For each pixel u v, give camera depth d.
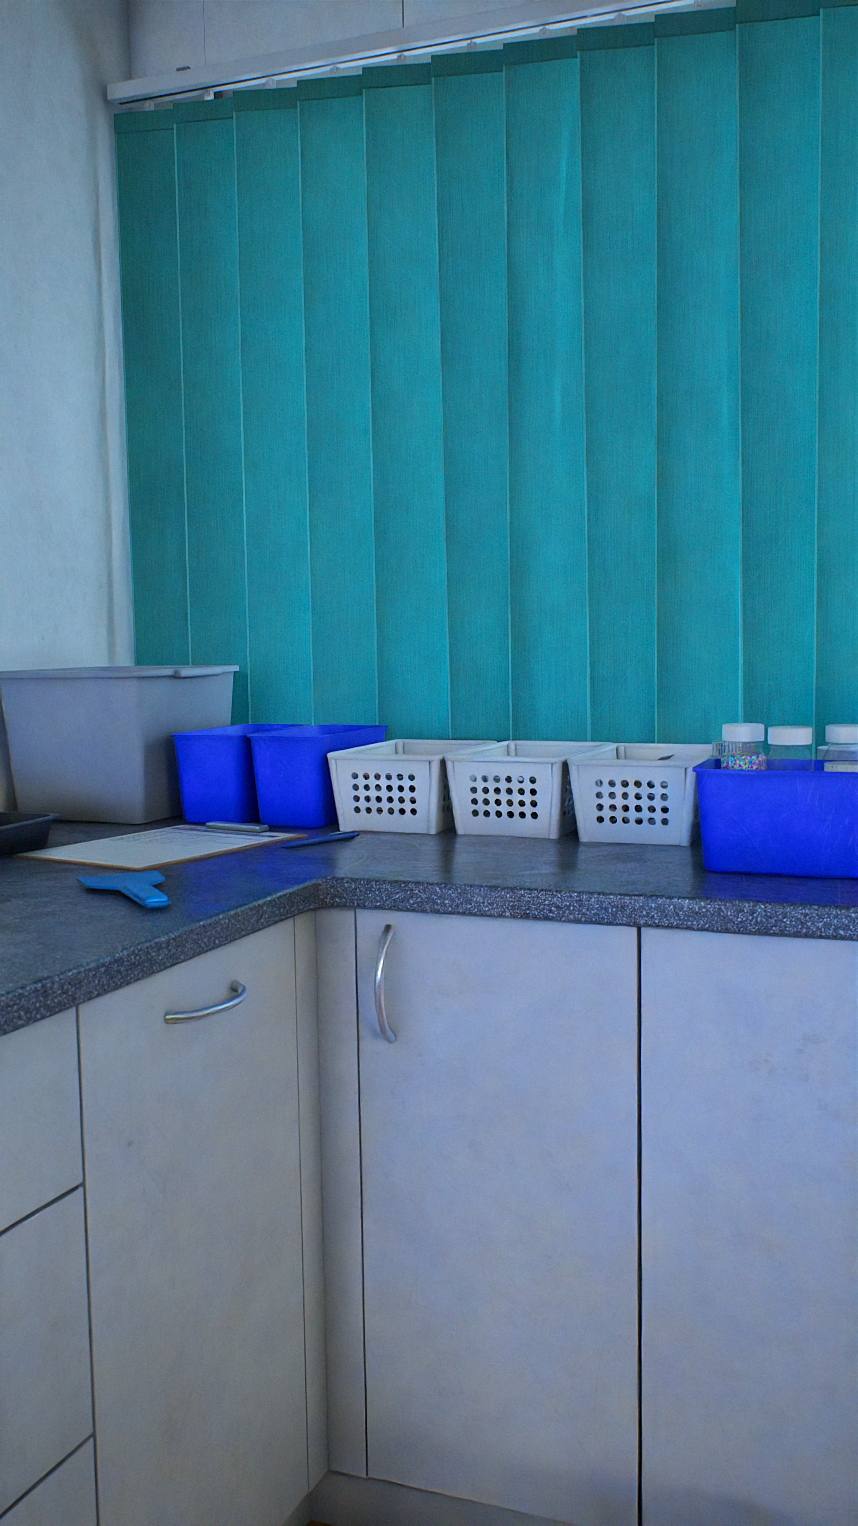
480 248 2.165
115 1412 1.271
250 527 2.342
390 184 2.202
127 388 2.407
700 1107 1.467
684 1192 1.482
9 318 2.170
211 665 2.288
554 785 1.829
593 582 2.129
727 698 2.093
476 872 1.596
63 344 2.295
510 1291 1.570
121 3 2.422
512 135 2.117
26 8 2.191
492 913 1.511
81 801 2.075
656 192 2.039
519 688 2.198
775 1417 1.468
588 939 1.496
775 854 1.538
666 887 1.486
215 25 2.382
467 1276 1.588
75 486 2.332
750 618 2.047
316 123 2.236
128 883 1.482
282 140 2.274
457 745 2.132
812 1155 1.427
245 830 1.925
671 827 1.770
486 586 2.215
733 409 2.047
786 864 1.536
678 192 2.036
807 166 1.978
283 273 2.296
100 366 2.389
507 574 2.209
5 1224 1.124
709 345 2.048
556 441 2.148
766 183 1.990
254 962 1.489
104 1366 1.253
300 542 2.335
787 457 2.021
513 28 2.100
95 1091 1.232
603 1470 1.548
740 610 2.046
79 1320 1.218
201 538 2.386
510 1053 1.542
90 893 1.503
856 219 1.952
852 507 1.989
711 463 2.064
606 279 2.088
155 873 1.575
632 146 2.065
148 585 2.437
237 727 2.217
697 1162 1.473
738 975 1.438
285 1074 1.560
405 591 2.263
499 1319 1.578
